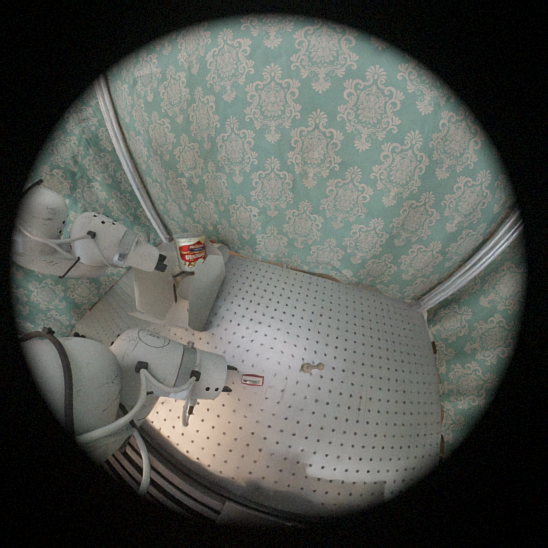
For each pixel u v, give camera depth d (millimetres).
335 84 96
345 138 156
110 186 283
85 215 104
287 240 381
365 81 79
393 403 163
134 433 50
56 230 70
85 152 158
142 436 111
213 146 230
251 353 265
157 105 159
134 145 252
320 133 163
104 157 222
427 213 174
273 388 216
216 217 413
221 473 101
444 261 199
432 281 253
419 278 264
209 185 327
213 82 123
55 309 175
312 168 214
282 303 353
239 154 229
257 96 140
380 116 110
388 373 209
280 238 386
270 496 73
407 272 275
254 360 255
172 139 233
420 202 171
